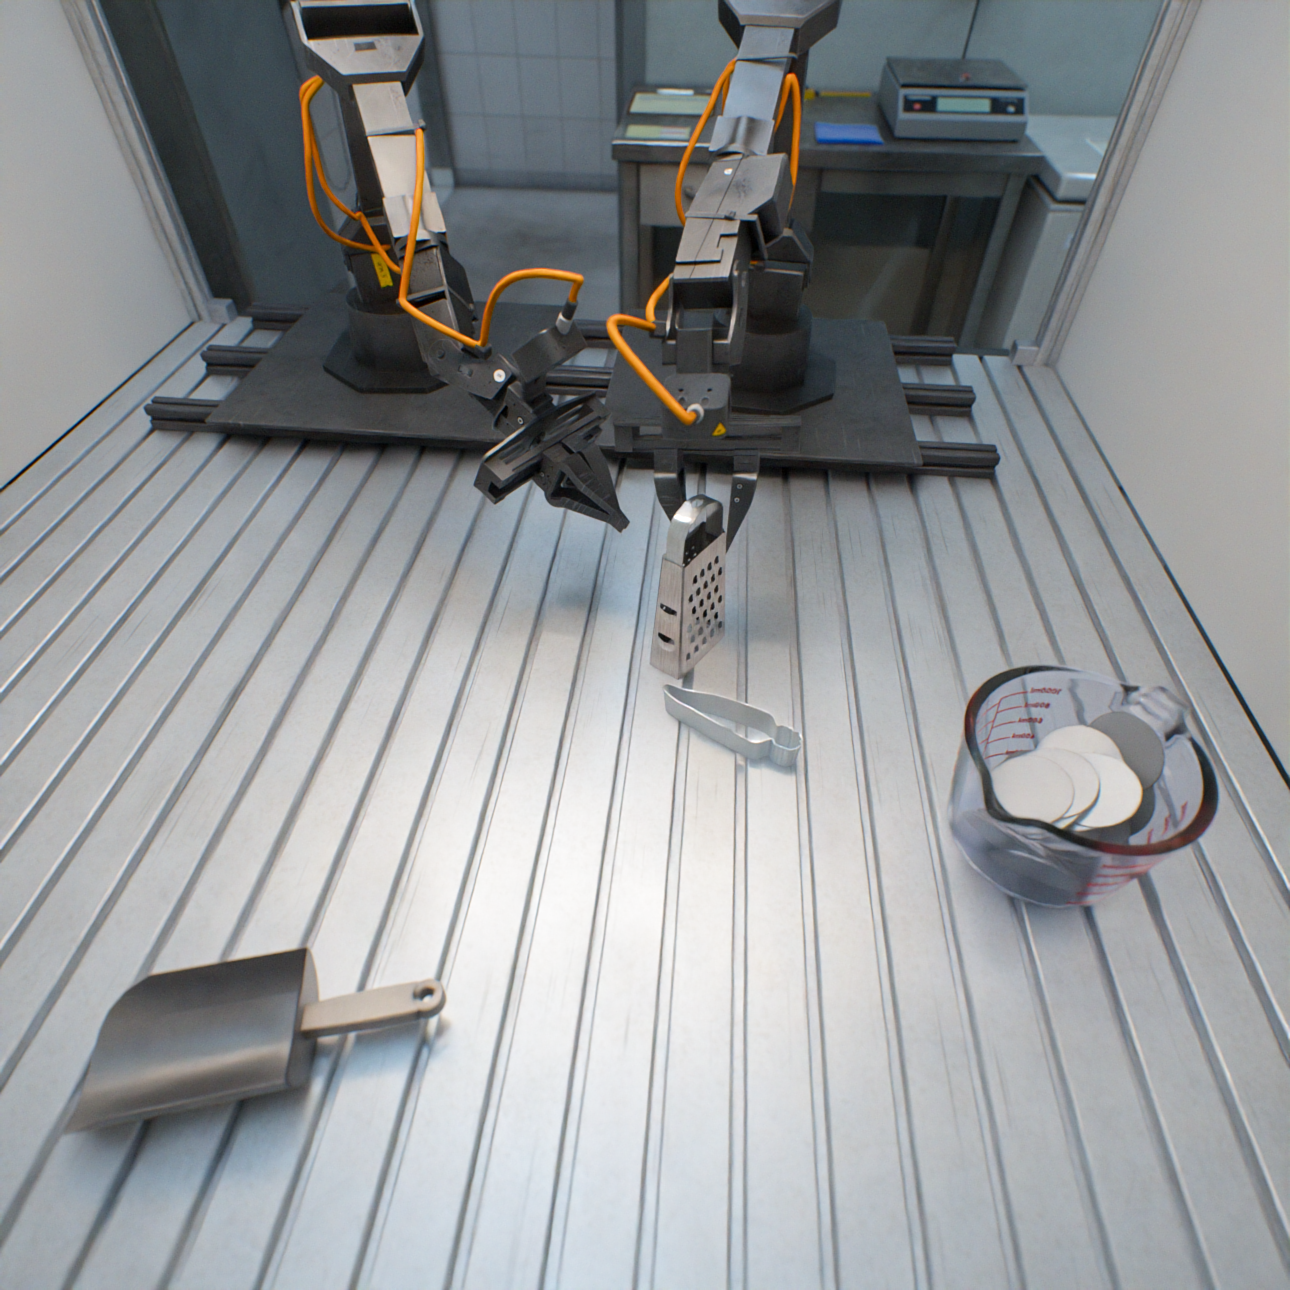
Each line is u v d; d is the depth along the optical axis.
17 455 0.932
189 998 0.507
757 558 0.846
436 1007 0.491
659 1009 0.533
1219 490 0.770
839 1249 0.435
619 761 0.674
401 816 0.620
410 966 0.538
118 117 1.037
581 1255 0.432
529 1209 0.446
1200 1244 0.441
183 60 1.892
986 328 2.266
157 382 1.091
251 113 2.160
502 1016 0.518
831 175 1.929
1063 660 0.751
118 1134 0.469
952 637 0.770
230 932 0.554
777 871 0.591
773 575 0.827
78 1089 0.490
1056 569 0.840
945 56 2.206
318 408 0.979
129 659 0.732
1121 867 0.497
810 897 0.590
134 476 0.935
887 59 2.072
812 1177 0.458
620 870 0.590
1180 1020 0.522
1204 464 0.796
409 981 0.532
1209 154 0.829
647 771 0.652
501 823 0.616
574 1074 0.504
